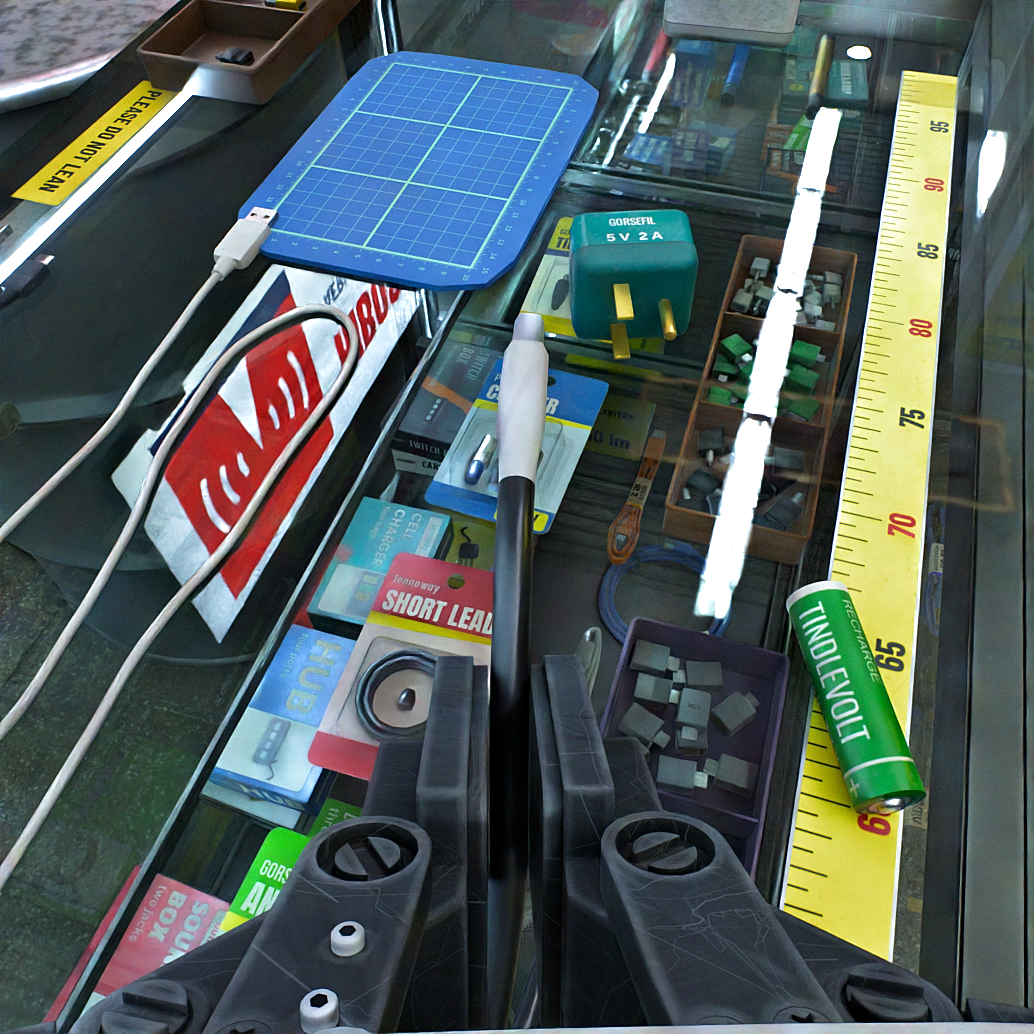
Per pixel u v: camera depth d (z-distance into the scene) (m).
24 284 0.370
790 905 0.224
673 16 0.474
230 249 0.377
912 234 0.381
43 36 0.738
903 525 0.292
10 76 0.700
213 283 0.369
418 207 0.398
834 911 0.223
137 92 0.469
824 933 0.079
